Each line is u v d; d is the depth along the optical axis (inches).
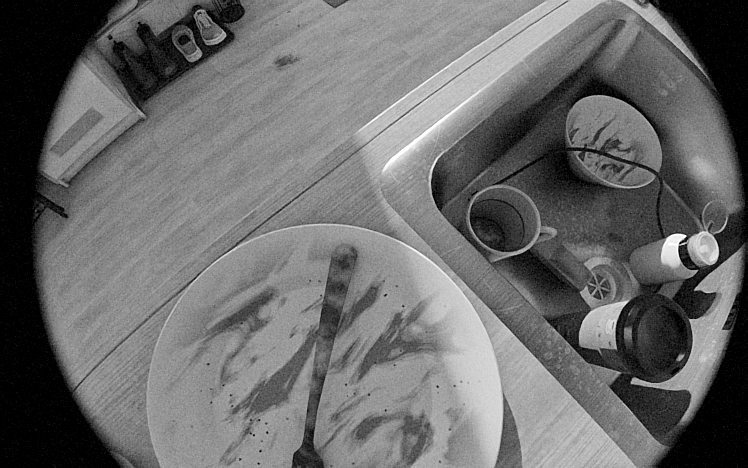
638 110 16.68
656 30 13.39
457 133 11.35
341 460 8.16
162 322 9.48
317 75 57.38
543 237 14.84
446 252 10.05
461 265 9.92
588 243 17.09
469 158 14.19
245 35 61.00
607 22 13.43
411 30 60.77
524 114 15.33
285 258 9.40
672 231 17.27
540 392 8.87
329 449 8.25
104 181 51.42
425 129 11.49
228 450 8.18
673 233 17.24
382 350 9.04
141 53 59.36
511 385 8.95
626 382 14.01
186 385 8.38
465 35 60.41
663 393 11.46
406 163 10.99
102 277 46.27
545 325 9.39
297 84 56.80
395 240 9.29
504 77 12.12
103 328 43.87
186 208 49.71
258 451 8.20
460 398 8.32
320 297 9.48
